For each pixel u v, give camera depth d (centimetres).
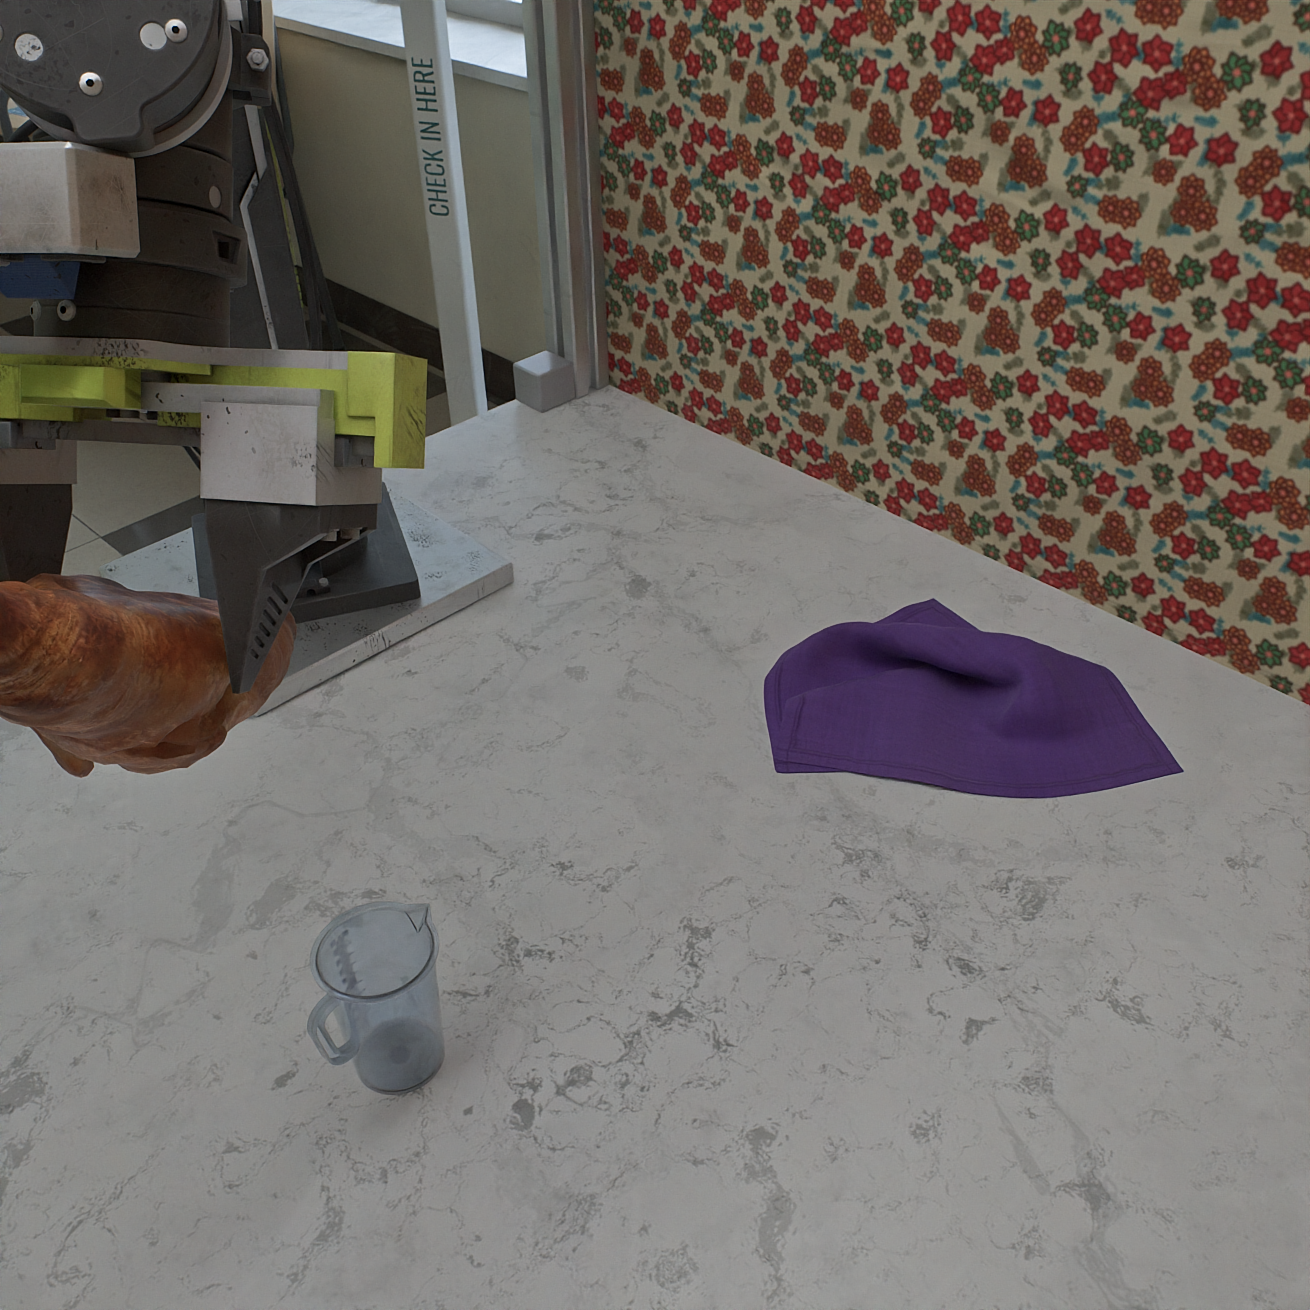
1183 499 80.0
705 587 91.0
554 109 99.5
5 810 74.1
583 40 97.7
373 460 38.5
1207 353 74.6
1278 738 77.7
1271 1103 58.1
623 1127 57.7
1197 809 73.0
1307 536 75.2
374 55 277.6
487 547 95.5
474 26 278.4
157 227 35.9
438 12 216.5
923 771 75.0
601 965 64.9
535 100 100.6
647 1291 51.8
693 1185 55.4
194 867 70.5
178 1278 52.4
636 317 109.7
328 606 85.3
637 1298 51.6
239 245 38.5
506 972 64.6
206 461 36.8
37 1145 57.2
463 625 87.8
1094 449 83.1
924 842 71.3
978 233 82.1
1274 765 75.8
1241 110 67.2
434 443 108.2
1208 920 66.6
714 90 92.4
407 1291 51.9
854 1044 61.0
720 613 88.5
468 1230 53.9
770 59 87.6
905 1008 62.6
